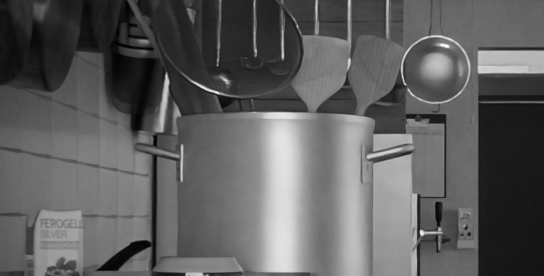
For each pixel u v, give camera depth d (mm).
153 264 3429
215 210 1369
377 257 3377
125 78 2902
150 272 1320
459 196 5505
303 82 1356
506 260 7656
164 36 1420
